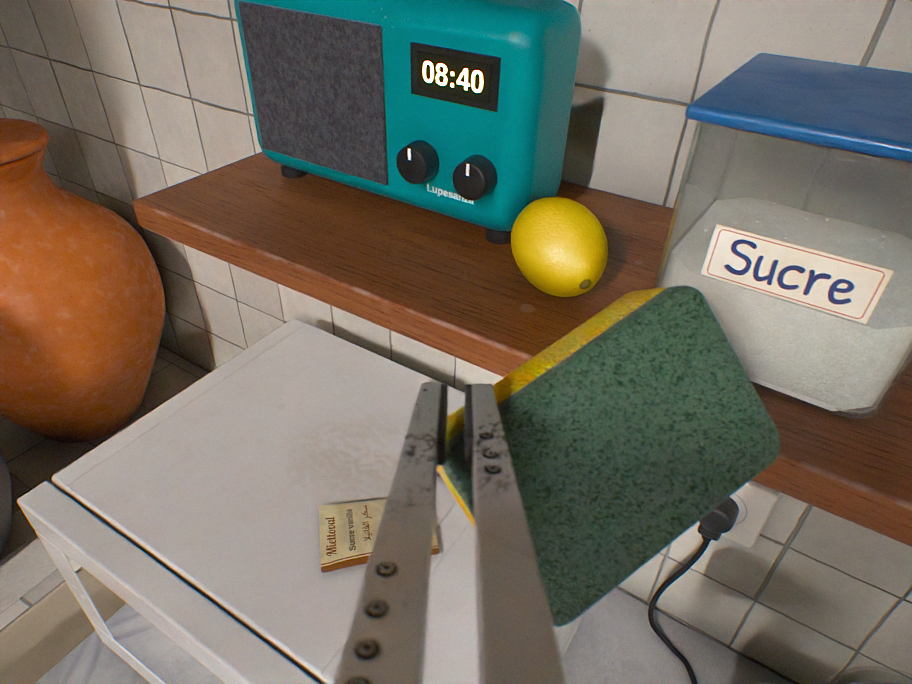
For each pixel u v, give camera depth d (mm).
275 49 463
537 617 96
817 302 296
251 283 923
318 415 671
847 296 287
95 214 873
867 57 407
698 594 743
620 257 452
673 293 187
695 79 466
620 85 497
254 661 466
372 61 422
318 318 877
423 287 412
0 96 1040
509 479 133
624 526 184
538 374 187
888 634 626
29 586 797
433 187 450
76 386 858
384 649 90
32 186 799
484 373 750
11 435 1004
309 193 525
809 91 303
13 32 924
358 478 603
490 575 105
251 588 510
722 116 278
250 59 482
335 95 454
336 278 419
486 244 462
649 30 467
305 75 460
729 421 192
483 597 100
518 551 111
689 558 721
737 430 193
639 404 184
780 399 333
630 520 185
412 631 93
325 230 473
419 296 404
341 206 507
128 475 600
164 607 498
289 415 670
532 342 367
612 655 747
